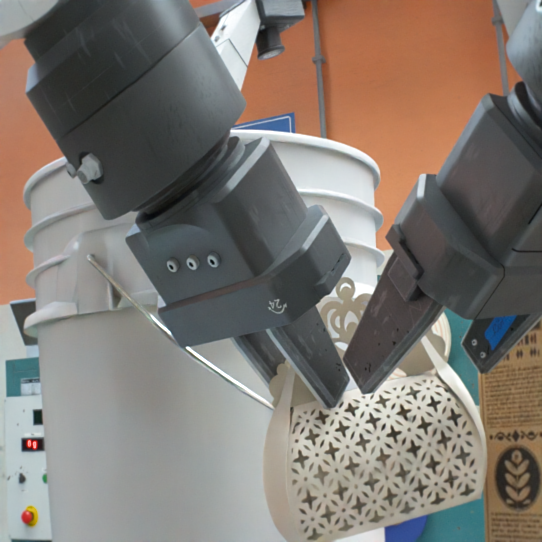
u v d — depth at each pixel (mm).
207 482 515
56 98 352
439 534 2521
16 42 3974
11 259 3841
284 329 406
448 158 339
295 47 3381
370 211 620
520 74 307
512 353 454
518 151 308
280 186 388
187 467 516
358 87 3257
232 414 521
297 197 396
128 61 344
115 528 526
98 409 538
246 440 521
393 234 334
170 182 359
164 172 358
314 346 419
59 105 354
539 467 432
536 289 344
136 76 346
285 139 547
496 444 456
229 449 518
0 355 3810
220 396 521
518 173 308
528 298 345
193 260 390
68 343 559
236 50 423
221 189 366
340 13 3319
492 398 462
